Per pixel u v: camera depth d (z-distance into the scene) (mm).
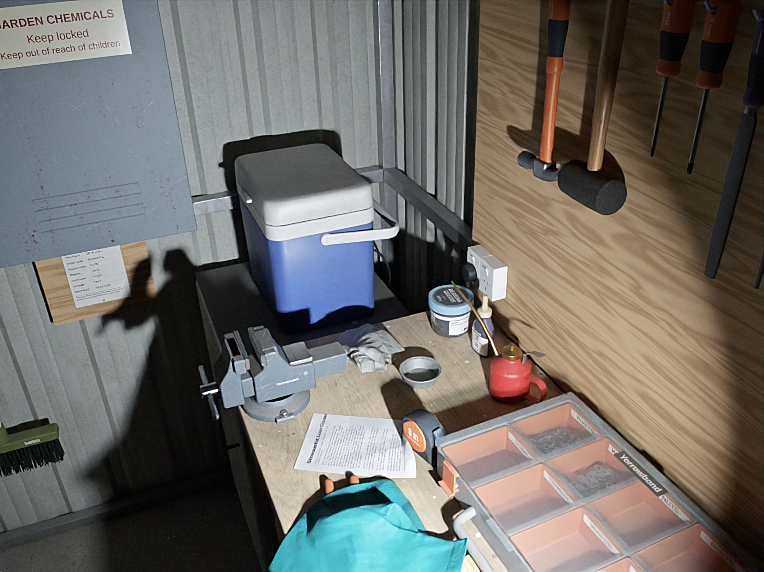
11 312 1863
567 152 1180
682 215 963
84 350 2011
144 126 1471
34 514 2184
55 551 2144
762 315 870
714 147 884
